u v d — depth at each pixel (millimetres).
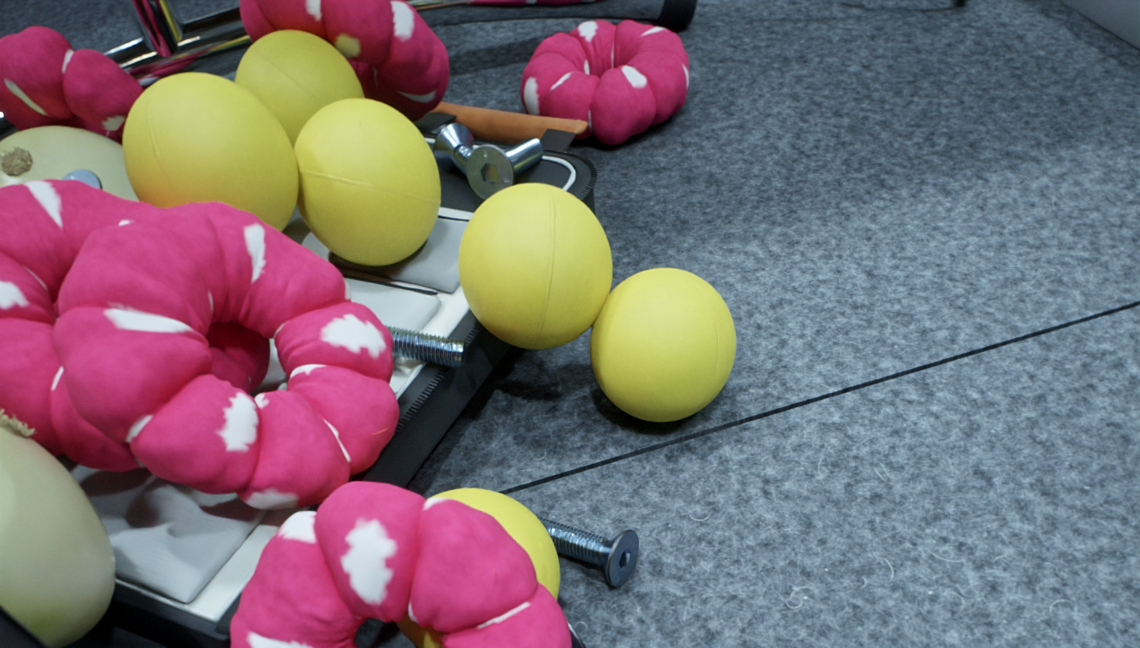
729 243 469
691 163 518
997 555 338
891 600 331
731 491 368
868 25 599
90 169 455
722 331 354
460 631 254
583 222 337
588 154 534
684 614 335
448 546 240
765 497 365
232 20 531
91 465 295
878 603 330
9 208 288
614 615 337
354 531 242
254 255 290
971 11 598
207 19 531
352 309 311
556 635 254
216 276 283
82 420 283
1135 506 346
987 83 541
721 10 633
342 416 296
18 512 240
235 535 309
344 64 422
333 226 361
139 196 331
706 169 513
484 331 382
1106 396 381
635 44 540
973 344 407
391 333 348
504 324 349
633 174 517
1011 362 398
